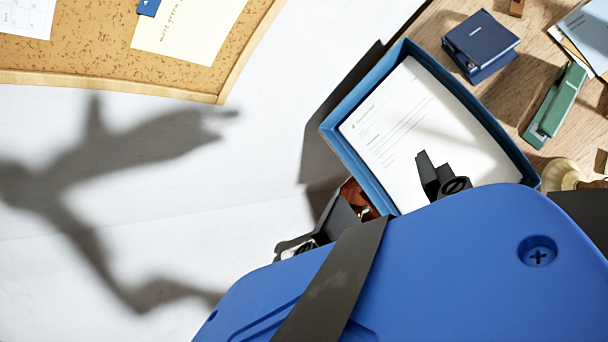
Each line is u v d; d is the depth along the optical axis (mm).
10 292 181
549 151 233
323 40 321
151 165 325
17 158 144
